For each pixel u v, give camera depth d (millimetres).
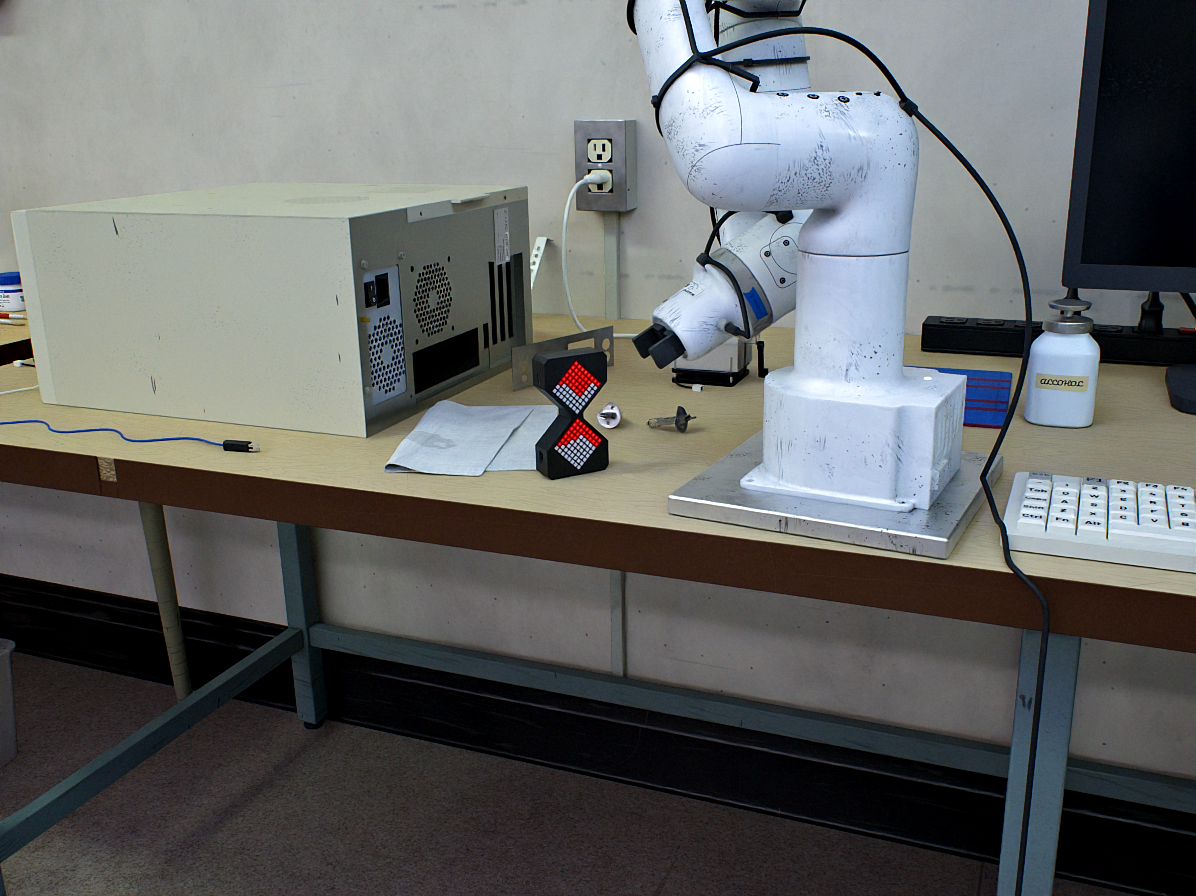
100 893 1583
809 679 1655
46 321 1174
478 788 1806
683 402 1164
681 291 948
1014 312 1409
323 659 1986
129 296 1122
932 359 1327
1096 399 1145
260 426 1105
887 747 1581
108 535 2120
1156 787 1454
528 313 1355
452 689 1893
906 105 796
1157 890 1529
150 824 1732
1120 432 1035
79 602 2183
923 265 1435
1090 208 1132
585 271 1611
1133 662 1473
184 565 2067
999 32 1330
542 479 939
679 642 1720
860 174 783
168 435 1084
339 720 2004
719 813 1732
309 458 1006
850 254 801
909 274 1444
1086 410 1042
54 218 1131
